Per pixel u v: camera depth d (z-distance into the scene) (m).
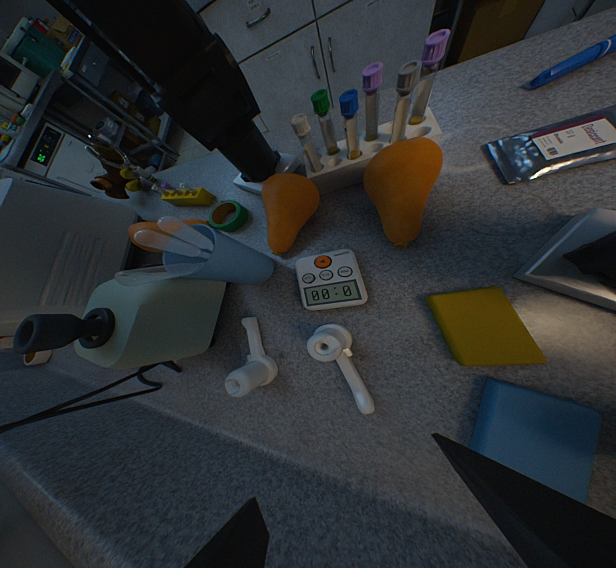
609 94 0.148
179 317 0.179
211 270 0.144
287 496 0.137
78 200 0.258
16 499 0.143
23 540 0.119
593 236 0.121
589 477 0.101
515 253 0.146
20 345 0.128
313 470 0.157
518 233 0.148
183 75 0.118
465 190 0.169
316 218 0.220
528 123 0.164
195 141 2.107
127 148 2.184
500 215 0.155
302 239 0.220
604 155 0.134
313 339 0.142
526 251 0.143
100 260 0.278
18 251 0.211
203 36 0.109
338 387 0.169
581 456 0.103
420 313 0.159
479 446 0.120
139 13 0.090
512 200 0.154
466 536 0.116
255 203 0.263
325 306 0.174
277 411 0.183
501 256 0.148
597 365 0.118
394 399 0.151
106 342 0.154
